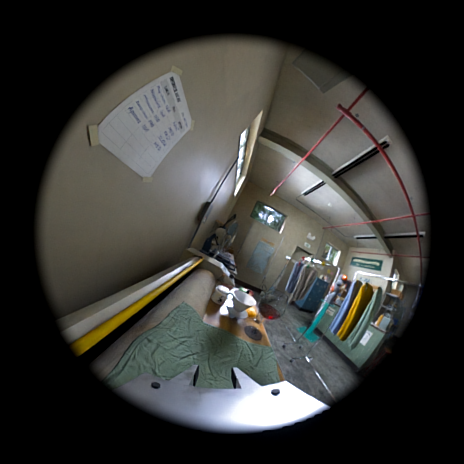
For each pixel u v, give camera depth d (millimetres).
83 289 147
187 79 146
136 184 270
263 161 2418
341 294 2944
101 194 167
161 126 221
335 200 2141
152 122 185
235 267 1452
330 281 3519
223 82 248
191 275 627
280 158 2055
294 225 3618
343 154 1079
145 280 285
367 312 493
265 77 407
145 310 296
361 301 635
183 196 597
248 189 3650
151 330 167
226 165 990
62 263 83
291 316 2450
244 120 707
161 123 213
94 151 98
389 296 1327
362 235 2362
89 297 168
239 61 172
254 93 500
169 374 95
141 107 126
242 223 3585
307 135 1219
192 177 580
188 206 720
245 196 3634
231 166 1153
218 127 490
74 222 111
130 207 287
